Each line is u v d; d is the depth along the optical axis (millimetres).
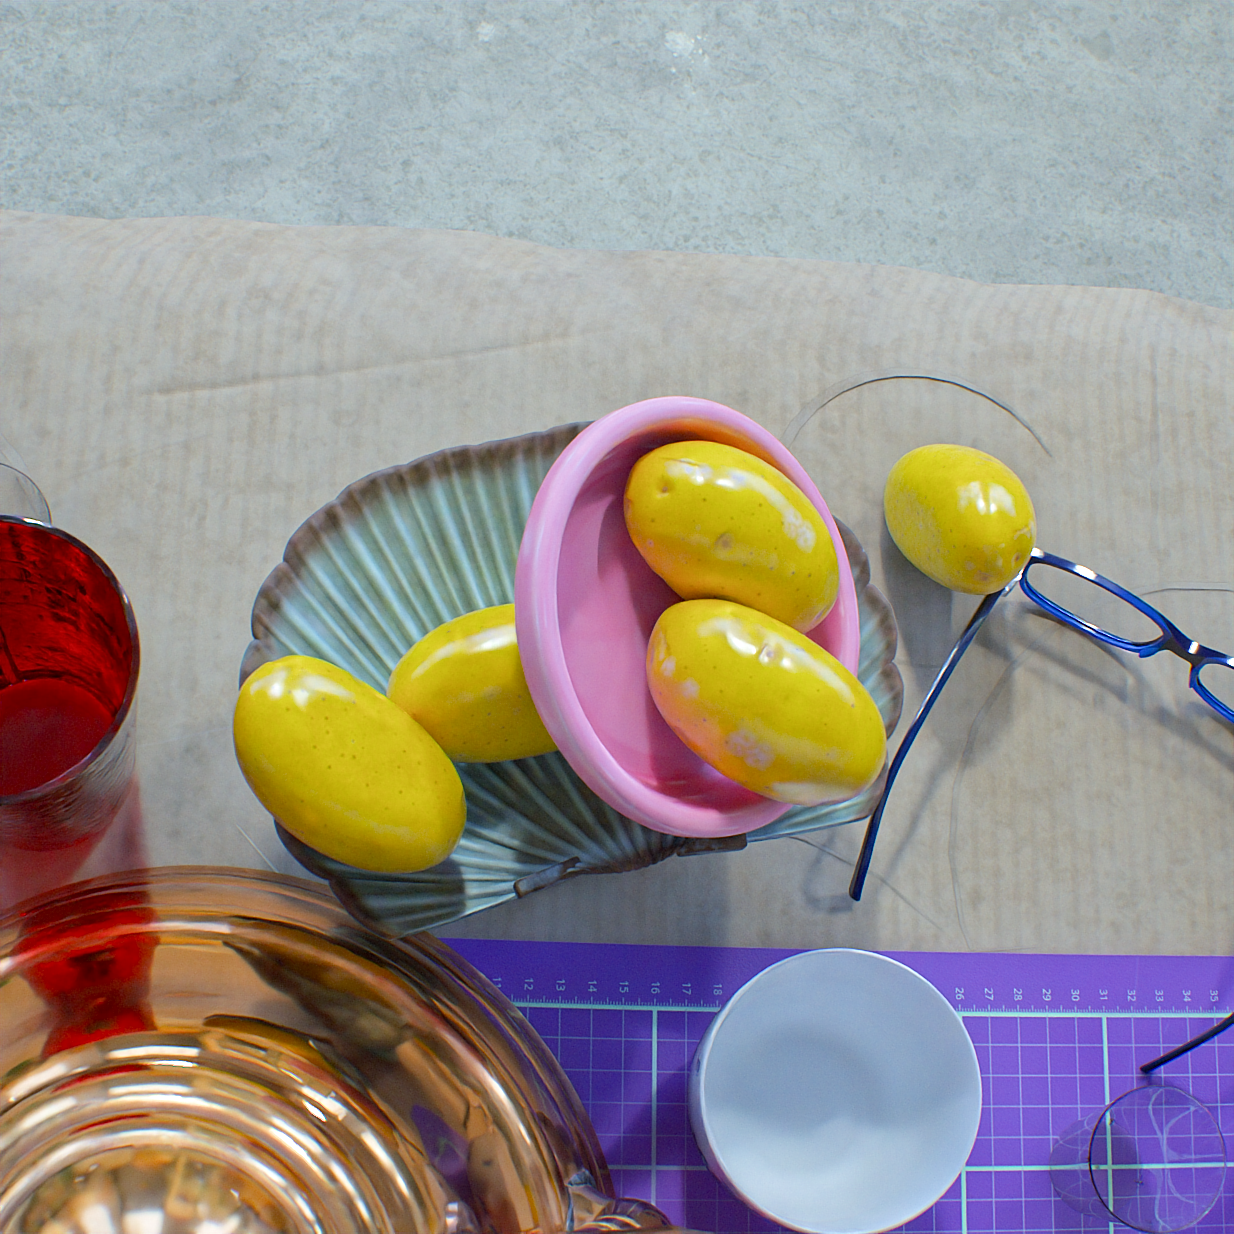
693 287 718
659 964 632
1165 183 1670
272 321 682
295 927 549
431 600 602
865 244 1607
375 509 594
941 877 657
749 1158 610
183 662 642
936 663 679
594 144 1599
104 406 664
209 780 632
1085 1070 641
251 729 526
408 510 598
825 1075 621
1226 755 685
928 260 1611
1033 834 666
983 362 717
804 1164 612
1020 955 649
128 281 682
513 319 696
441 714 557
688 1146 616
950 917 653
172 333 676
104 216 1519
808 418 700
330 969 539
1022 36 1695
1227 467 719
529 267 713
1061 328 734
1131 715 684
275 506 662
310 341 682
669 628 550
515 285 706
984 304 737
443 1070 530
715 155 1612
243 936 540
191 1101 440
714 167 1608
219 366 674
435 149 1577
